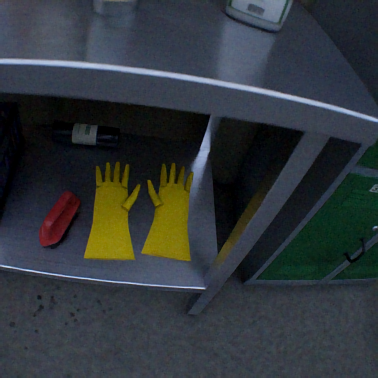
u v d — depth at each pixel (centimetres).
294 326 103.0
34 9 32.5
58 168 92.6
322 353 97.8
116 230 83.3
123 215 86.6
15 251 74.0
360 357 98.0
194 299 89.7
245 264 109.7
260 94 29.2
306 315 106.4
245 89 28.9
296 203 79.1
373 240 85.8
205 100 29.8
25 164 90.9
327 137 39.0
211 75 28.7
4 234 76.0
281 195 48.7
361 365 96.0
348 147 59.3
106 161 97.9
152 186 94.1
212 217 93.0
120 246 80.7
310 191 72.9
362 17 53.5
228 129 112.5
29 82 27.2
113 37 30.1
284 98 29.6
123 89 28.6
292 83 31.2
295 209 79.3
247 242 60.2
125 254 79.6
